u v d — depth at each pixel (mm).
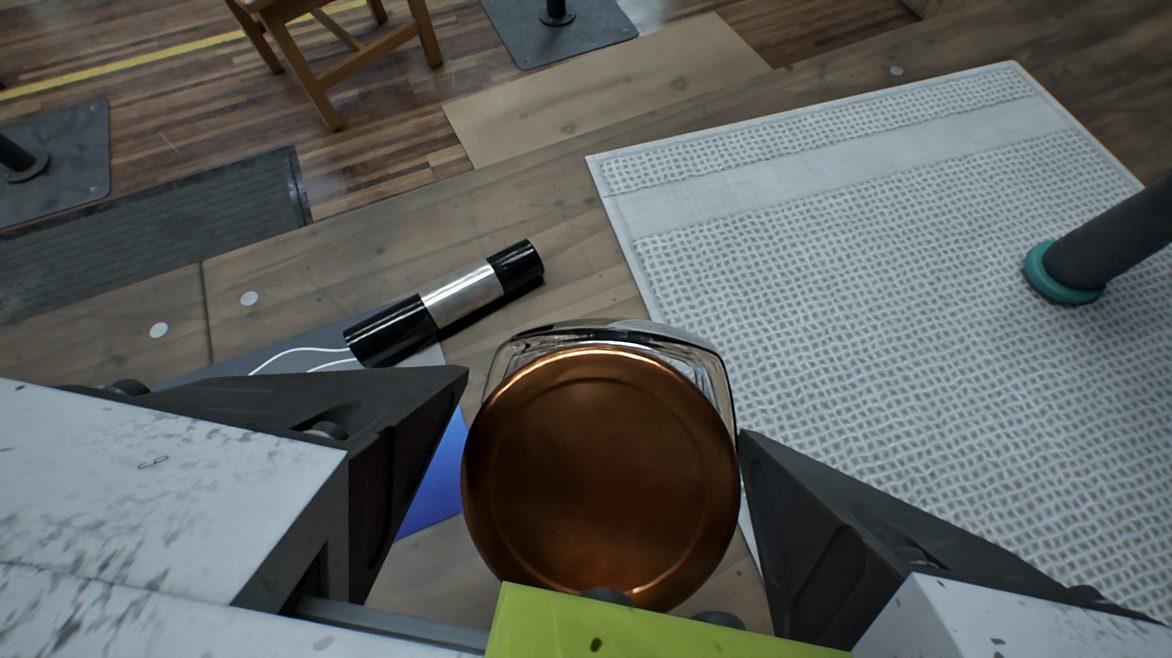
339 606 58
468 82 1756
